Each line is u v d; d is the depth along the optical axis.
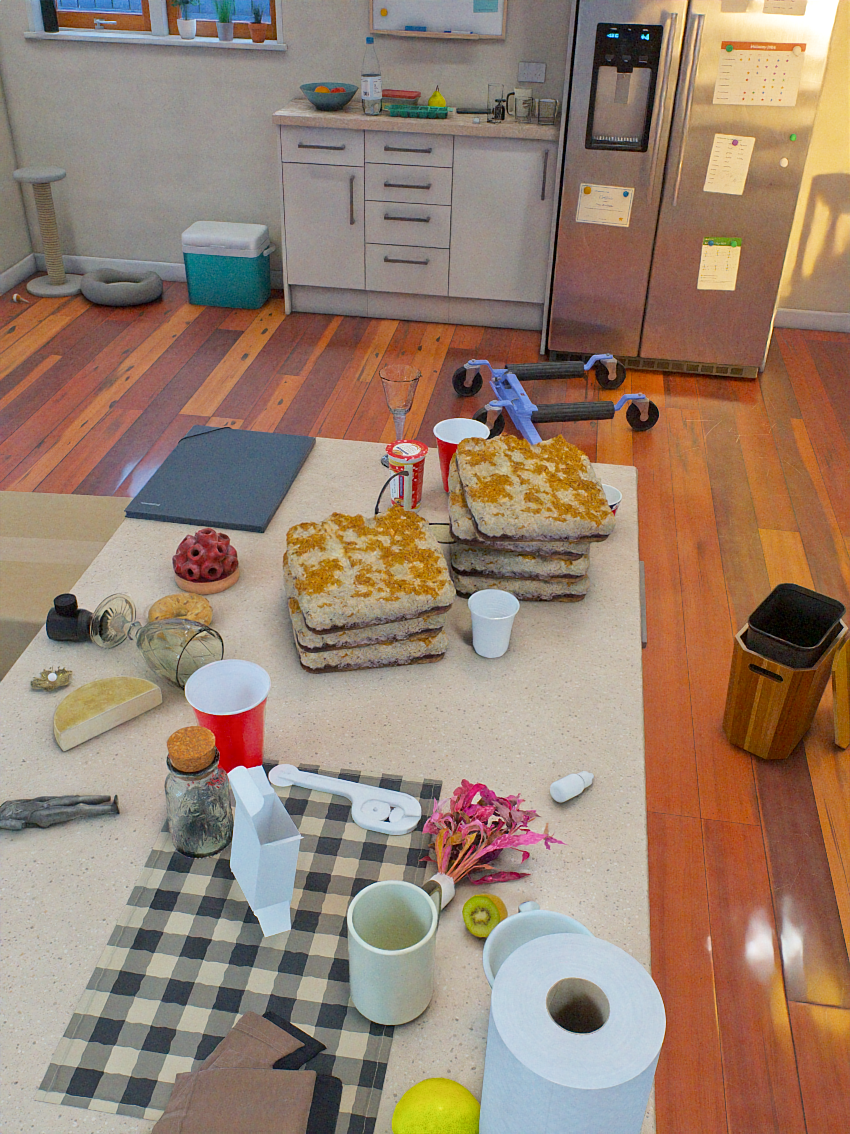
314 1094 0.922
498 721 1.352
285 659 1.447
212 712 1.173
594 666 1.450
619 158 4.103
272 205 5.152
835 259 4.889
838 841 2.384
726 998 2.044
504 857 1.167
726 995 2.050
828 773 2.564
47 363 4.513
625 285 4.365
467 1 4.534
